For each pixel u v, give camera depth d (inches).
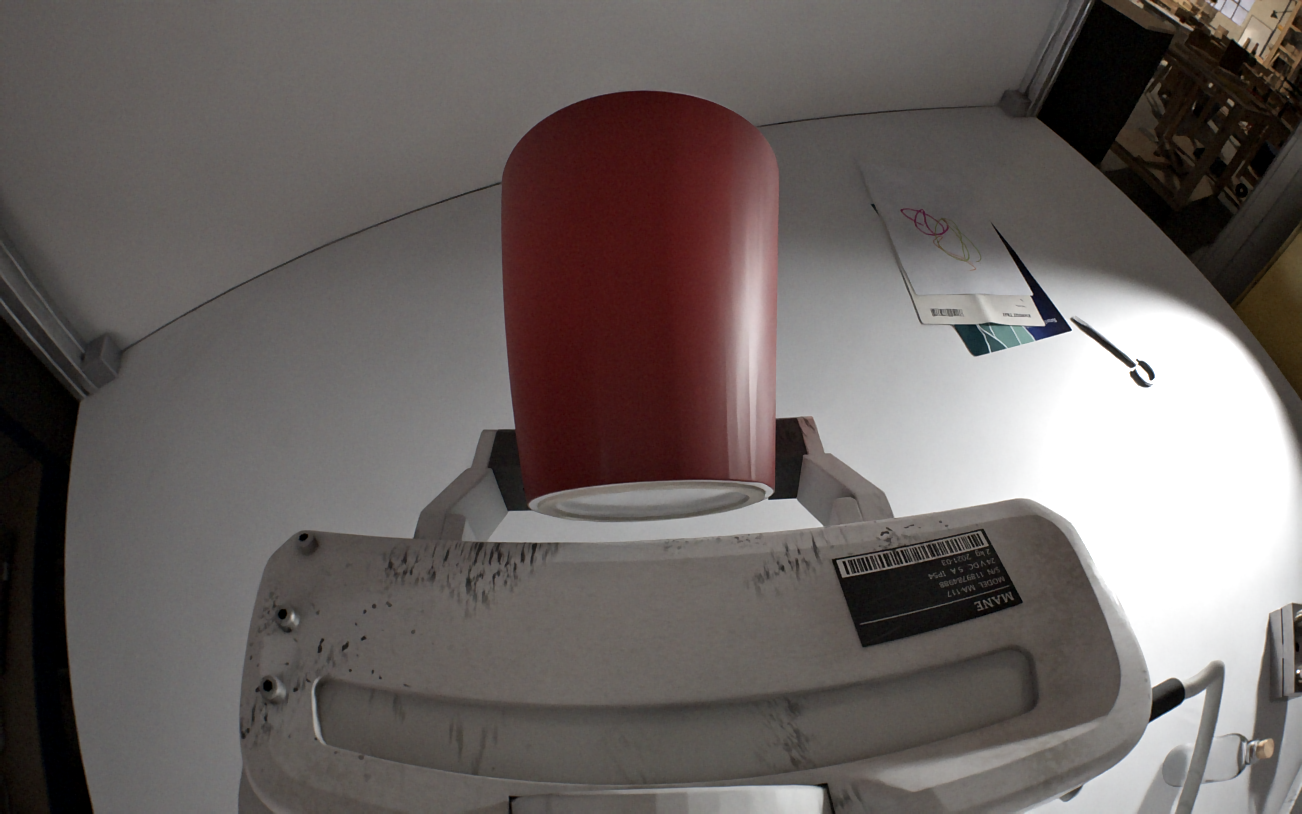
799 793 2.71
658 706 3.35
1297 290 29.67
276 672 2.53
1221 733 12.44
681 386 4.75
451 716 2.94
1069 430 19.00
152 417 9.94
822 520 6.10
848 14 22.97
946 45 27.87
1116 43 62.13
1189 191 88.99
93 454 7.83
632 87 20.41
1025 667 3.80
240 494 10.38
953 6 25.55
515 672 3.29
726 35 20.78
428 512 4.59
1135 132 109.18
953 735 3.34
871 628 3.98
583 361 4.65
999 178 28.50
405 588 3.59
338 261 16.05
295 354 13.54
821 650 3.81
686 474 4.58
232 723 6.59
